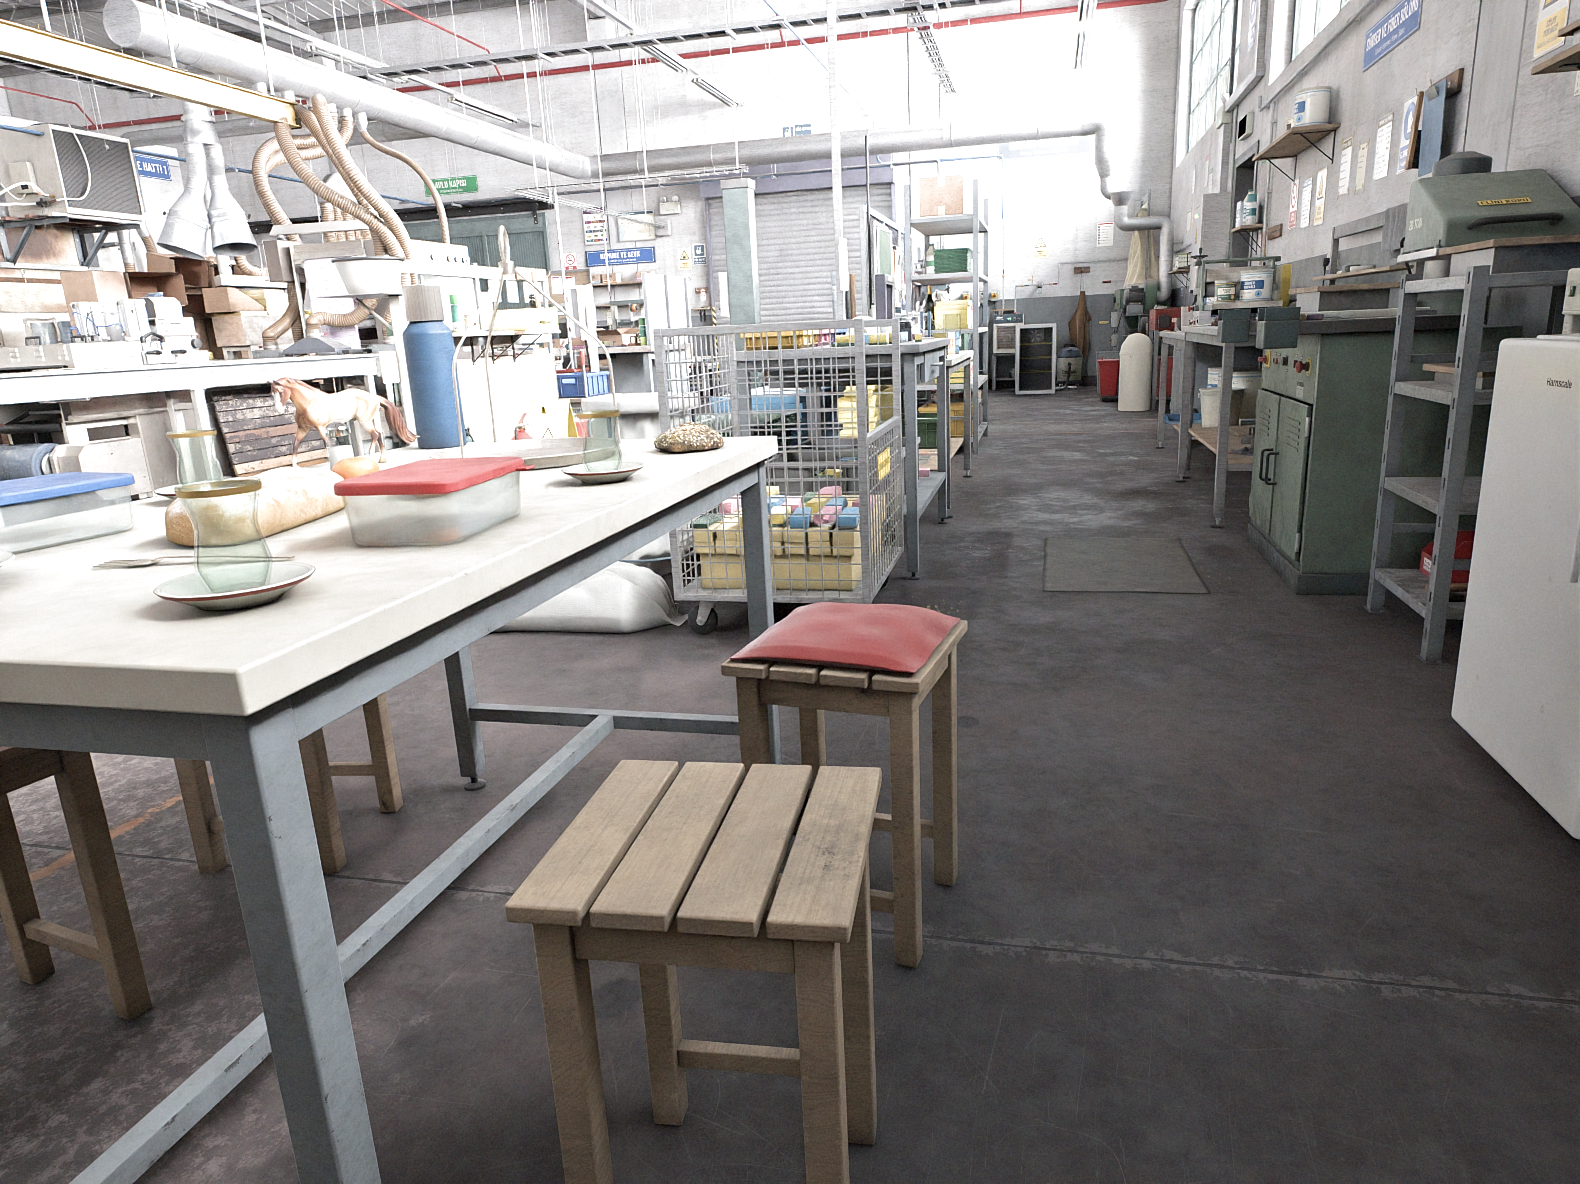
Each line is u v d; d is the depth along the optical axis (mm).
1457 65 3767
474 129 10251
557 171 12222
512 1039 1365
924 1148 1152
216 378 5897
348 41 14754
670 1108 1195
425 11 14242
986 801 1976
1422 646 2640
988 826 1878
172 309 6742
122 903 1418
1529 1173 1081
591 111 14165
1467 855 1703
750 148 12288
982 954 1499
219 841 1850
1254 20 7596
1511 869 1655
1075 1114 1190
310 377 6649
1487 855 1700
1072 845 1796
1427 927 1513
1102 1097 1214
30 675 656
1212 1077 1238
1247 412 6174
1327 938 1498
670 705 2571
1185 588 3416
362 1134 765
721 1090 1255
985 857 1770
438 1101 1259
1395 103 4442
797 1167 1134
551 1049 904
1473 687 2050
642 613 3212
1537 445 1801
